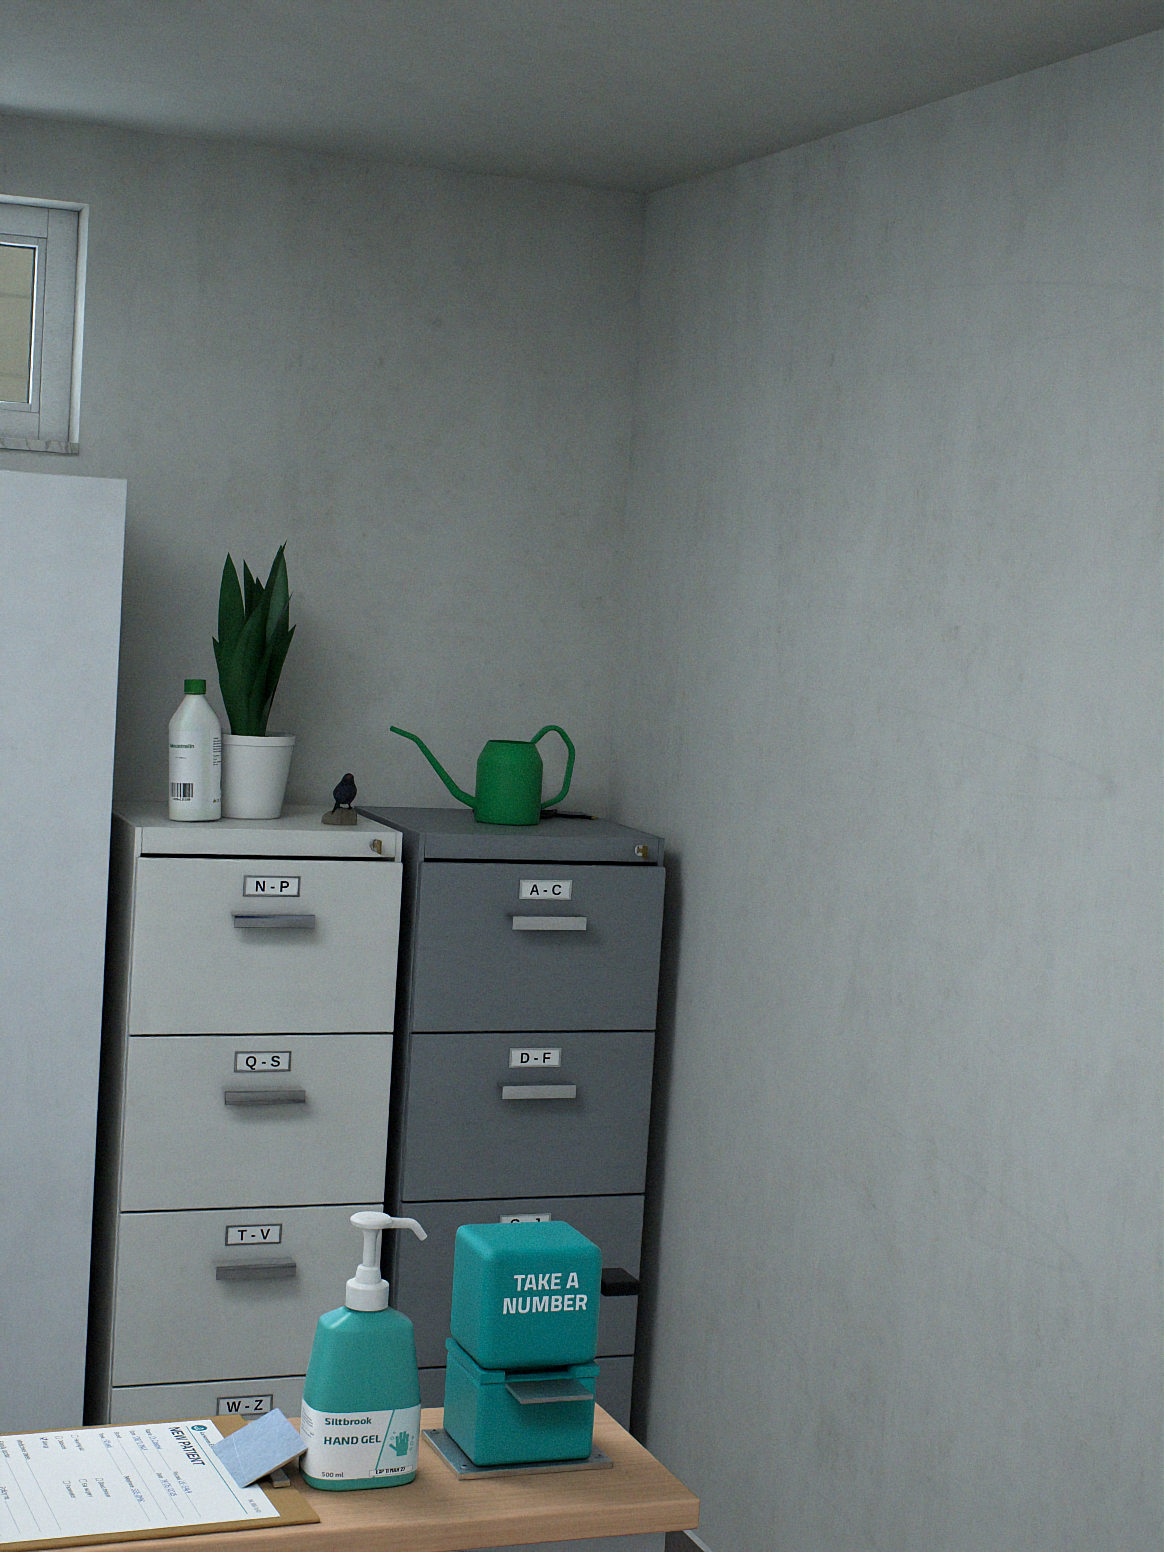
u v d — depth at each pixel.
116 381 4.473
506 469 4.757
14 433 4.524
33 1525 1.764
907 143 3.806
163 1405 4.224
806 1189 4.026
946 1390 3.582
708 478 4.482
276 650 4.398
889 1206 3.760
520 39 3.476
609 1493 1.906
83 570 4.026
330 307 4.602
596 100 3.887
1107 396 3.263
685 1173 4.487
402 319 4.654
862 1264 3.836
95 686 4.051
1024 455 3.455
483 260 4.700
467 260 4.688
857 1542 3.824
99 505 4.025
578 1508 1.872
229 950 4.187
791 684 4.134
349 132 4.320
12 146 4.366
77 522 4.015
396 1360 1.883
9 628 3.992
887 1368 3.750
